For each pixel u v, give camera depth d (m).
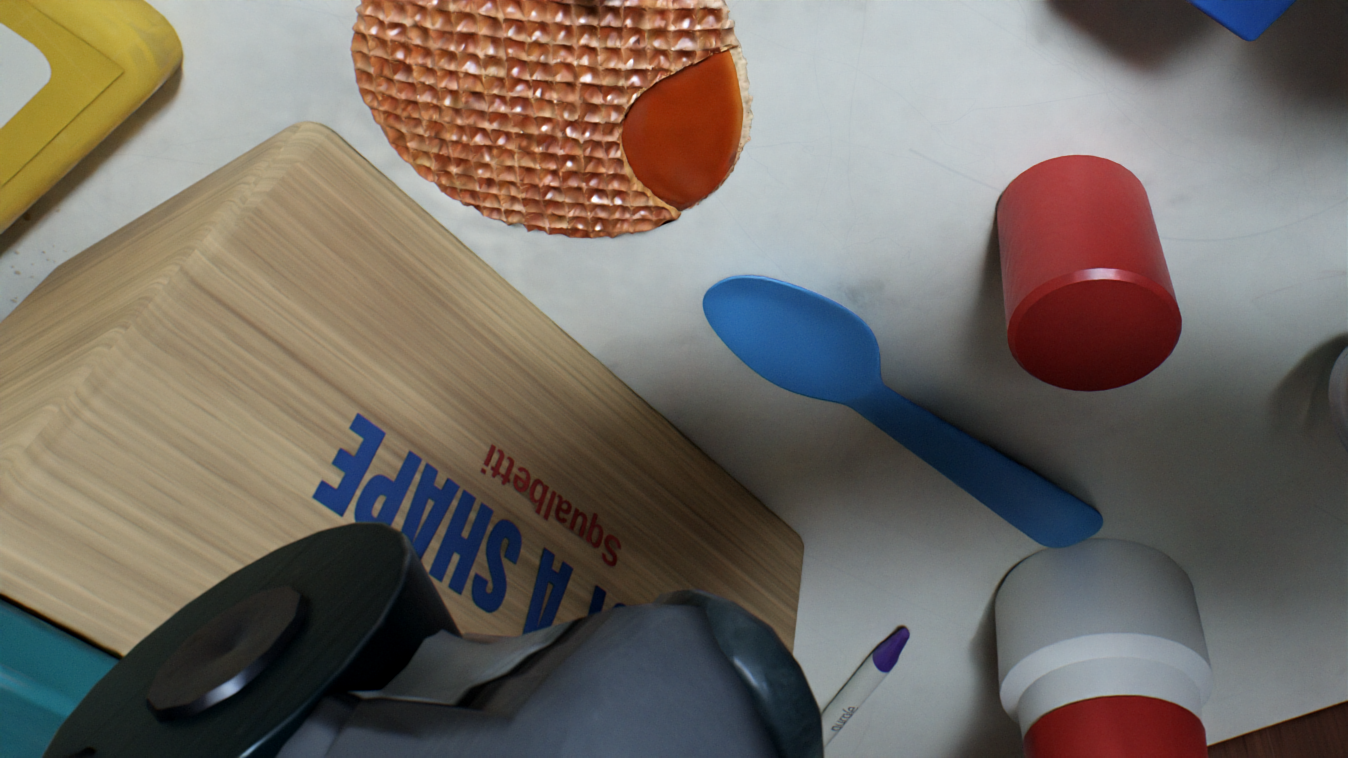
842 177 0.248
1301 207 0.255
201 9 0.221
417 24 0.215
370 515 0.201
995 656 0.360
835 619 0.346
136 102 0.221
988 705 0.377
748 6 0.223
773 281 0.253
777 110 0.237
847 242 0.259
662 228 0.255
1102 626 0.300
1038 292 0.214
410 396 0.222
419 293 0.236
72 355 0.183
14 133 0.223
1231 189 0.252
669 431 0.288
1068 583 0.313
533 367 0.256
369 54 0.220
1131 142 0.244
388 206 0.240
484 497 0.226
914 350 0.279
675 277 0.264
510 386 0.247
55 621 0.154
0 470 0.157
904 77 0.233
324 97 0.233
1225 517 0.321
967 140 0.243
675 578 0.265
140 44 0.215
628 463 0.269
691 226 0.255
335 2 0.221
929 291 0.268
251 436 0.189
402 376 0.222
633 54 0.220
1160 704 0.289
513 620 0.219
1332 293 0.271
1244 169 0.249
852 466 0.304
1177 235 0.260
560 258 0.260
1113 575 0.313
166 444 0.176
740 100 0.232
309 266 0.215
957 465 0.291
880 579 0.335
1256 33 0.181
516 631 0.218
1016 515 0.306
